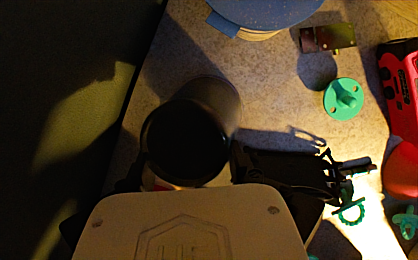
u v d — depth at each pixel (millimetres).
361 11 254
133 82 313
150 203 97
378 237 250
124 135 297
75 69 180
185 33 283
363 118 255
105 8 188
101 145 282
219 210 92
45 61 142
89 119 231
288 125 268
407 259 241
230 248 72
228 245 73
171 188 263
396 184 230
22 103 131
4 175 125
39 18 123
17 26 109
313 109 264
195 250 71
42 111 154
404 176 222
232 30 132
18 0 103
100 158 291
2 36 101
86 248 69
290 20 121
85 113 219
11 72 115
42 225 187
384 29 250
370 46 253
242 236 77
